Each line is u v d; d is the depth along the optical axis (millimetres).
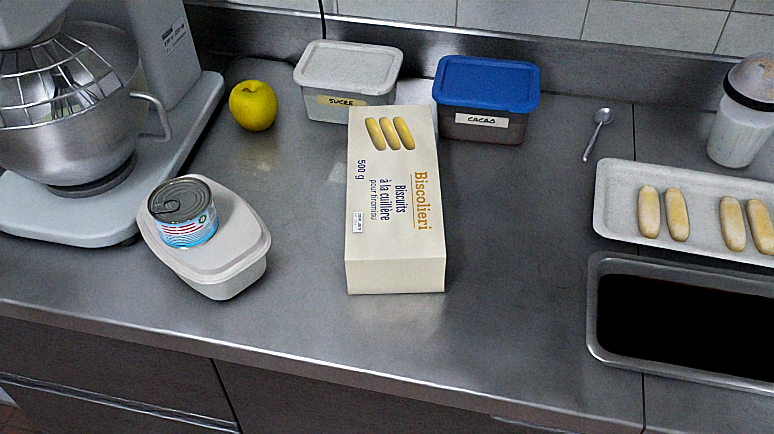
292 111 1103
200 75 1109
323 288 853
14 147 789
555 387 753
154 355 917
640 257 825
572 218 929
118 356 947
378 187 874
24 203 919
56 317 849
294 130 1070
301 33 1152
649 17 1005
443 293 845
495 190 969
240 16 1155
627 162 972
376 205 852
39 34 739
